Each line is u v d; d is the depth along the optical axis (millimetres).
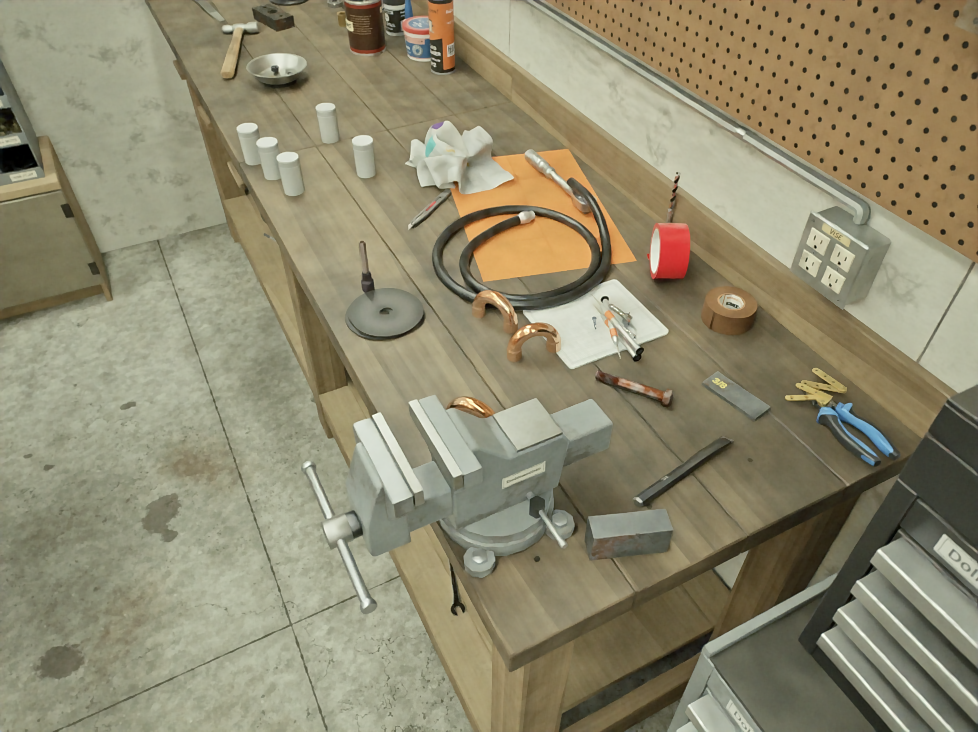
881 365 1109
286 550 2002
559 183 1558
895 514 678
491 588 914
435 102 1871
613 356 1211
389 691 1737
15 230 2427
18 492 2137
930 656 655
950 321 1009
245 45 2117
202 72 1985
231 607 1885
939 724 671
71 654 1801
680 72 1284
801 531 1269
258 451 2245
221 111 1826
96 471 2190
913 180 964
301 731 1674
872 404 1137
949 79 885
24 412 2355
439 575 1727
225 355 2545
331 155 1677
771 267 1245
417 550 1774
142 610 1880
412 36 2002
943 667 647
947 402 593
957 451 600
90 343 2584
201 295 2776
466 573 928
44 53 2458
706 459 1048
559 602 901
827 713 818
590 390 1155
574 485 1025
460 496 882
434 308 1296
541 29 1680
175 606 1888
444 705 1715
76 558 1986
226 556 1989
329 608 1883
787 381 1172
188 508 2098
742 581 1481
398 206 1529
